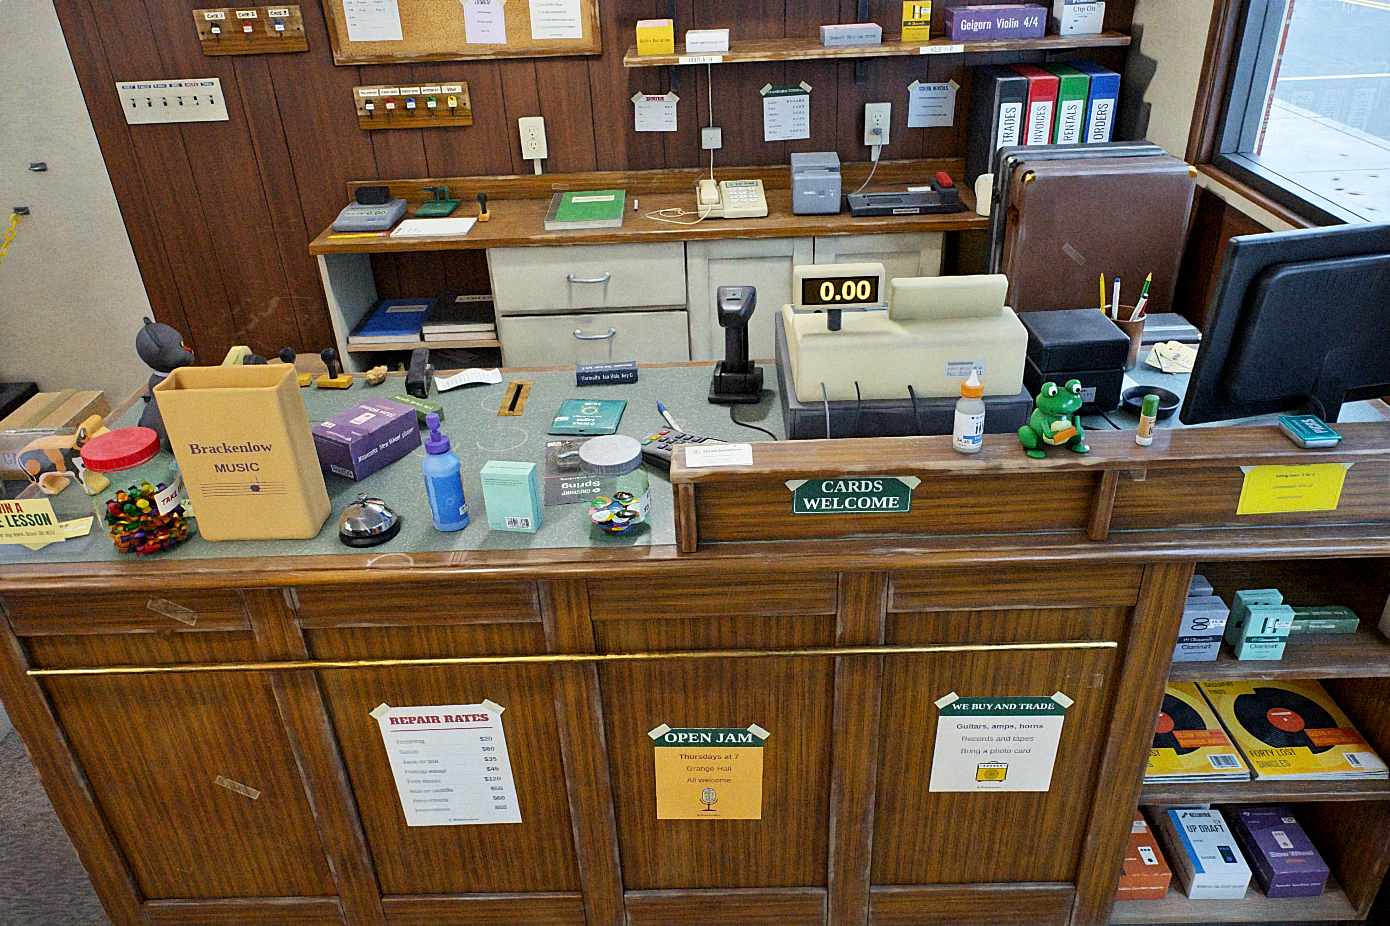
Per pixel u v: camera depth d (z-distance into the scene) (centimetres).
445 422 176.3
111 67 293.5
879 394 153.3
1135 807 164.2
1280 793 164.3
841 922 178.8
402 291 325.9
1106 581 142.5
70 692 156.3
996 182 256.1
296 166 306.8
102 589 140.7
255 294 326.9
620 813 168.0
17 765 236.7
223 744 161.3
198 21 286.0
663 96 295.8
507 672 153.4
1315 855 179.9
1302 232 134.5
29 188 310.8
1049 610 146.7
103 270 323.4
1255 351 140.2
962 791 164.8
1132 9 283.3
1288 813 188.0
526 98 296.6
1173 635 147.0
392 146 303.6
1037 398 131.0
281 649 149.9
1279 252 134.7
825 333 150.9
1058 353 162.5
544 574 138.7
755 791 165.1
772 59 265.0
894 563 137.3
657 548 140.6
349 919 179.7
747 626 148.7
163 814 169.2
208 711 157.9
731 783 164.2
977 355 150.0
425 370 188.7
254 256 320.7
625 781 164.4
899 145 302.0
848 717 155.3
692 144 302.5
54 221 315.8
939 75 292.3
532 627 149.2
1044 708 155.8
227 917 180.0
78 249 320.1
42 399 333.3
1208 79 240.3
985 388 152.6
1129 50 287.5
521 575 138.8
